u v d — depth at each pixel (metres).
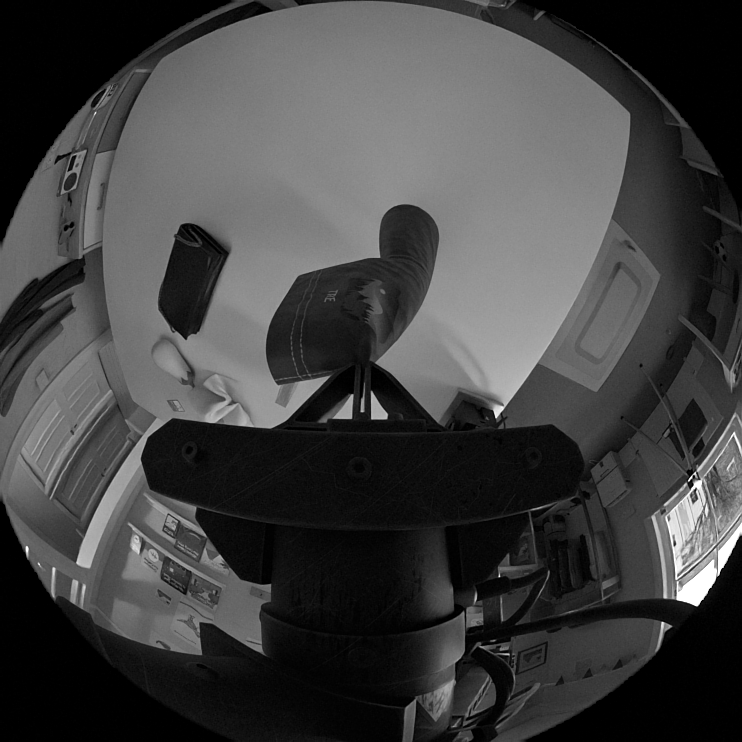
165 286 0.421
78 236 0.304
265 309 0.494
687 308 0.806
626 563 0.935
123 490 1.167
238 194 0.359
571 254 0.346
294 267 0.439
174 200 0.354
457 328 0.468
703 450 0.588
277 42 0.128
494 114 0.232
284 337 0.128
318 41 0.144
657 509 0.909
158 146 0.257
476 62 0.159
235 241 0.414
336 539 0.052
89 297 0.695
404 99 0.243
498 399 0.546
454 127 0.264
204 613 0.914
